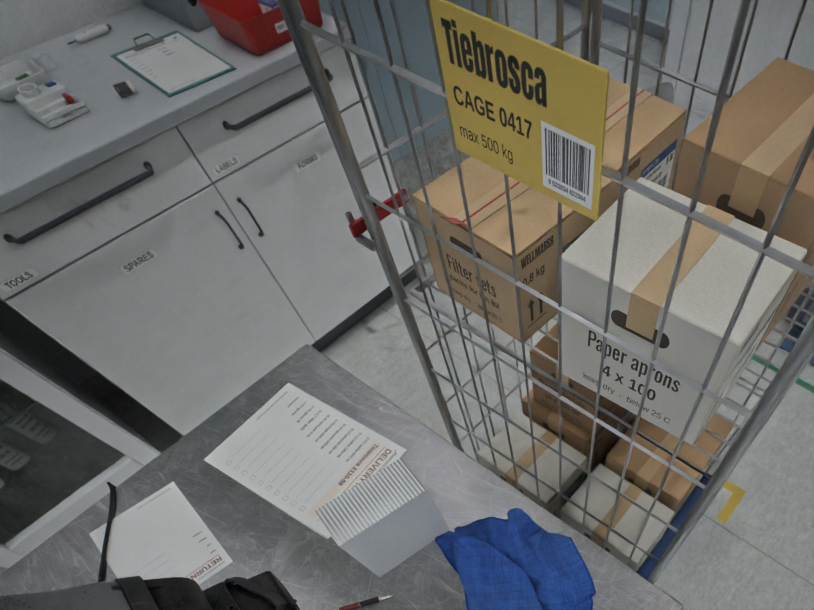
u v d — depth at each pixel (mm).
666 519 1359
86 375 1844
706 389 588
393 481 599
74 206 1180
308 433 782
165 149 1256
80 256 1241
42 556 686
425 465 767
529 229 701
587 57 948
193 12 1336
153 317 1450
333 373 834
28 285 1194
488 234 694
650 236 629
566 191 477
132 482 737
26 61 1232
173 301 1468
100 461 1622
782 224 658
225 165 1379
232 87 1280
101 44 1323
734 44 320
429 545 713
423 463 769
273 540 708
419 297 881
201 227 1418
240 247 1523
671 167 958
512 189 734
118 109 1206
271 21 1296
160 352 1520
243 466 754
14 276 1166
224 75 1283
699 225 640
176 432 1884
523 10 3352
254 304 1673
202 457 759
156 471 746
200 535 706
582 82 388
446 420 1254
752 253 622
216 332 1623
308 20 1363
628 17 3261
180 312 1501
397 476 602
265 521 719
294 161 1518
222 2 1329
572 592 690
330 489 743
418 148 2181
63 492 1572
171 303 1467
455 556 686
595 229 630
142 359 1490
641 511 1366
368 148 1684
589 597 662
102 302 1331
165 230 1353
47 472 1599
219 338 1642
